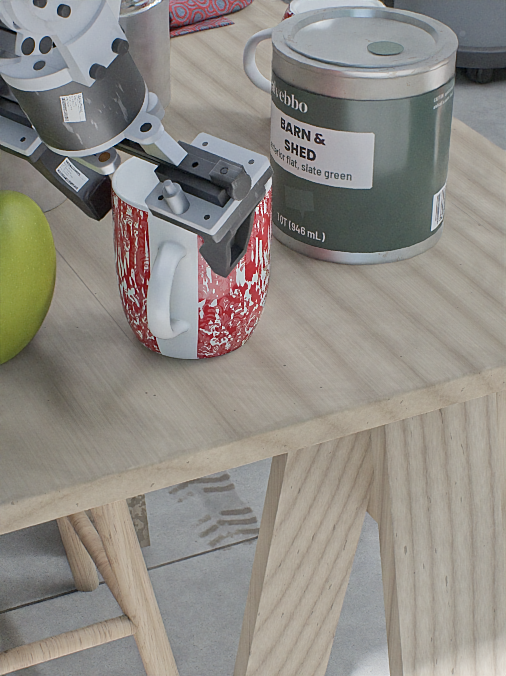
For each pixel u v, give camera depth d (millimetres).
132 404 799
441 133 909
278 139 920
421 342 853
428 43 909
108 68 696
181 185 718
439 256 937
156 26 1079
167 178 722
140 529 1848
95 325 865
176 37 1246
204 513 1913
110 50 682
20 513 735
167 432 778
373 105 874
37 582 1801
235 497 1941
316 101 881
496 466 1071
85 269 920
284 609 1324
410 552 1056
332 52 896
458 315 878
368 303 888
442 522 1062
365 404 803
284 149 916
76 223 970
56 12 649
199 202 716
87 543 1609
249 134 1086
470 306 887
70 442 770
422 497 1048
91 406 797
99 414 791
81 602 1772
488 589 1097
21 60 692
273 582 1286
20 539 1867
